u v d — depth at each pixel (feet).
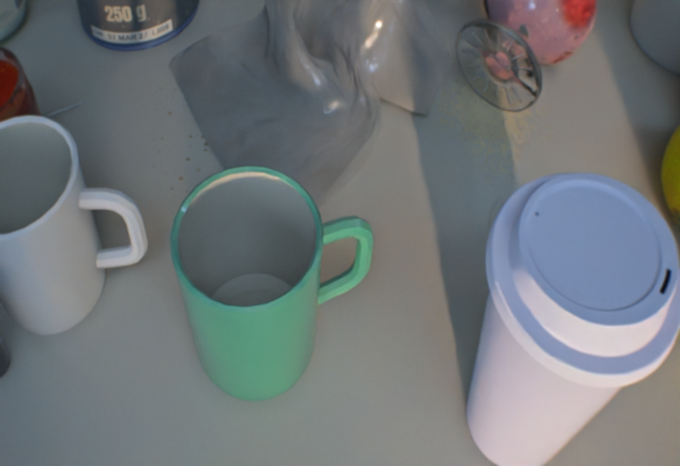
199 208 1.221
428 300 1.449
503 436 1.159
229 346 1.161
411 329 1.412
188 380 1.340
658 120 1.759
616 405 1.327
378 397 1.332
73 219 1.232
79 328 1.391
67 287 1.300
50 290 1.273
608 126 1.737
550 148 1.686
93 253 1.351
